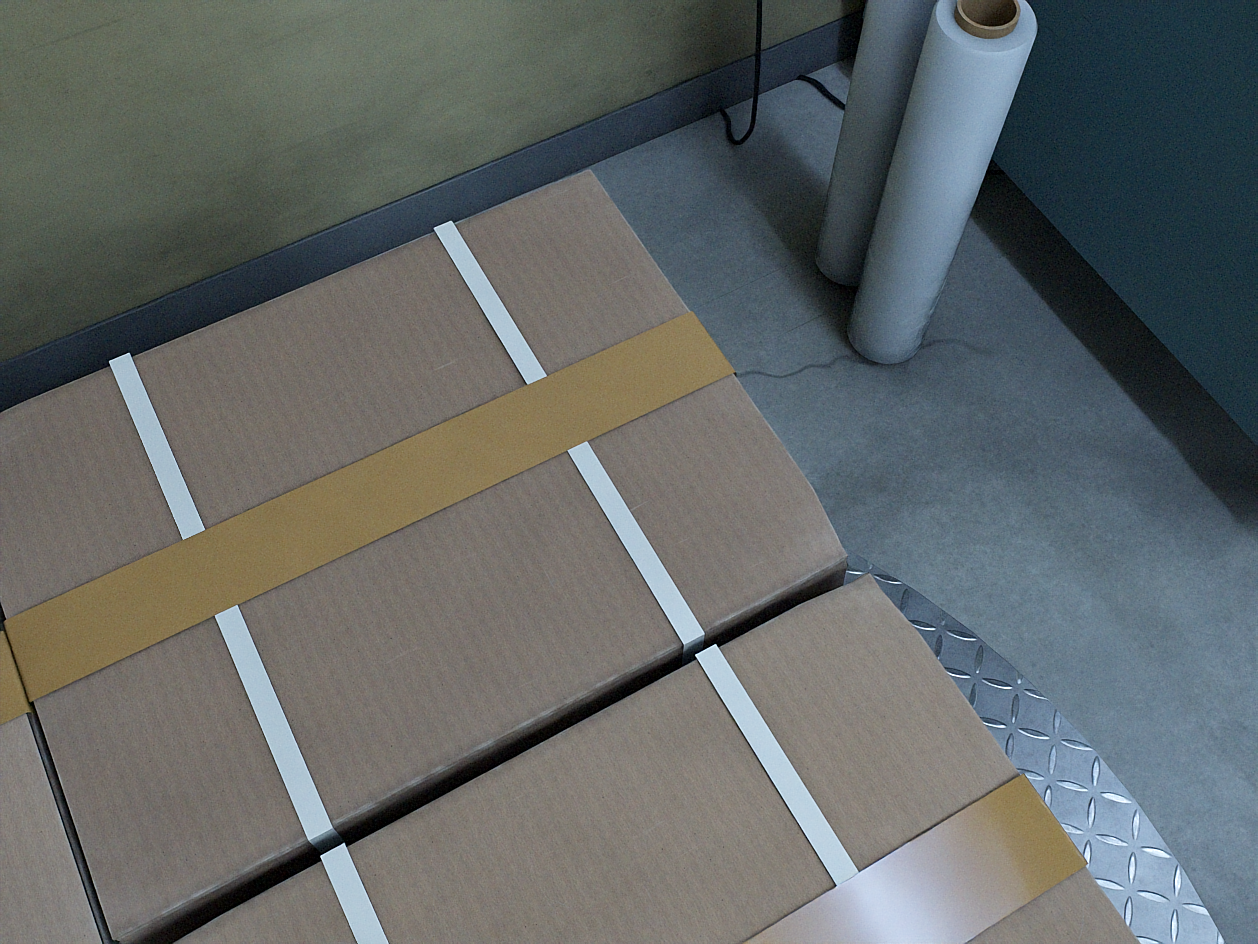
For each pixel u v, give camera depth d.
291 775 0.592
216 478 0.670
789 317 1.603
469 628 0.629
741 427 0.686
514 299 0.727
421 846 0.578
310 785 0.590
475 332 0.716
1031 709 1.277
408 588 0.639
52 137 1.265
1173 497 1.481
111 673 0.617
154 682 0.615
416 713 0.608
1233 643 1.393
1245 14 1.143
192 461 0.675
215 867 0.573
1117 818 1.225
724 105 1.767
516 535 0.654
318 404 0.692
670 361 0.705
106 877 0.571
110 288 1.464
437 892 0.568
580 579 0.642
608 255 0.743
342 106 1.425
